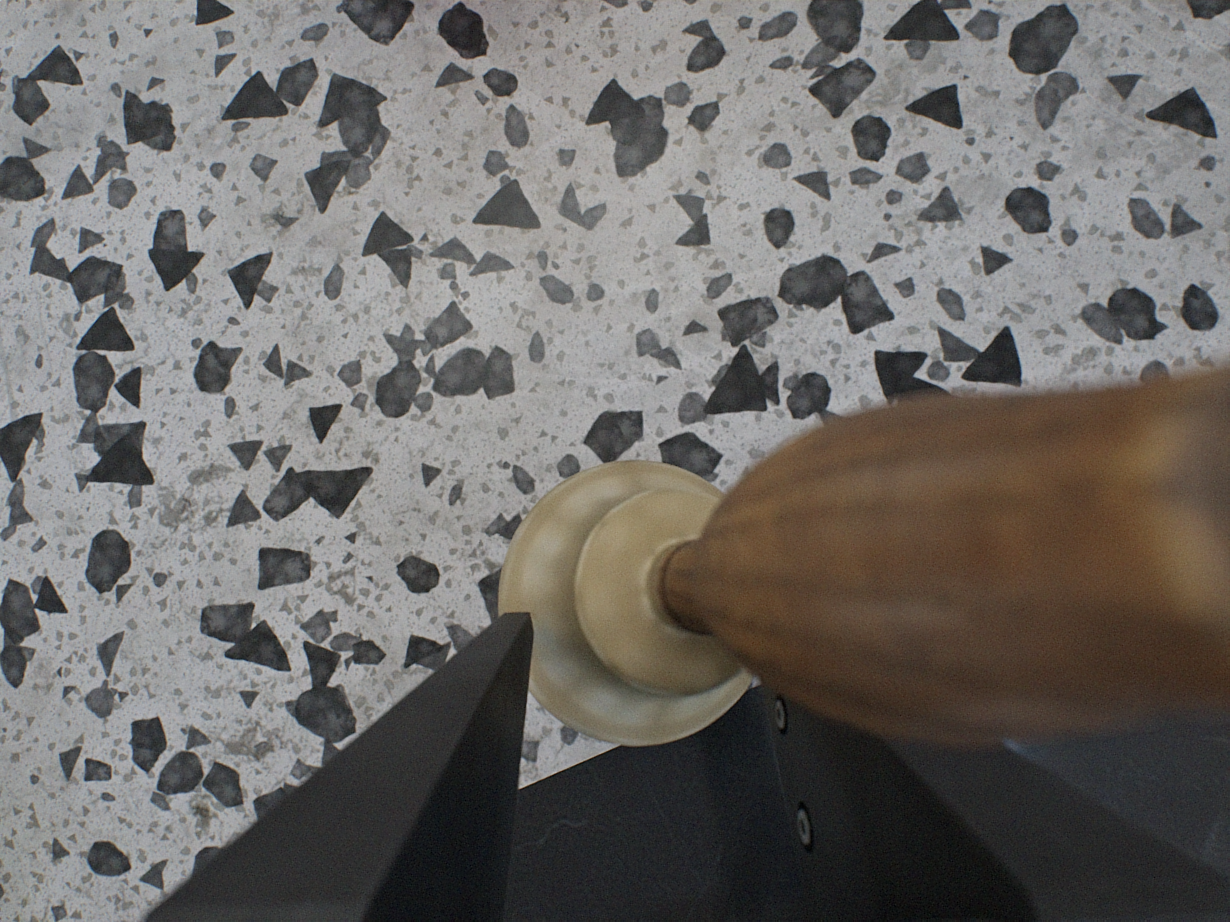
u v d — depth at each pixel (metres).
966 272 0.223
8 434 0.261
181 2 0.259
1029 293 0.221
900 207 0.226
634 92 0.238
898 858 0.073
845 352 0.227
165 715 0.249
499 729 0.104
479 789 0.089
